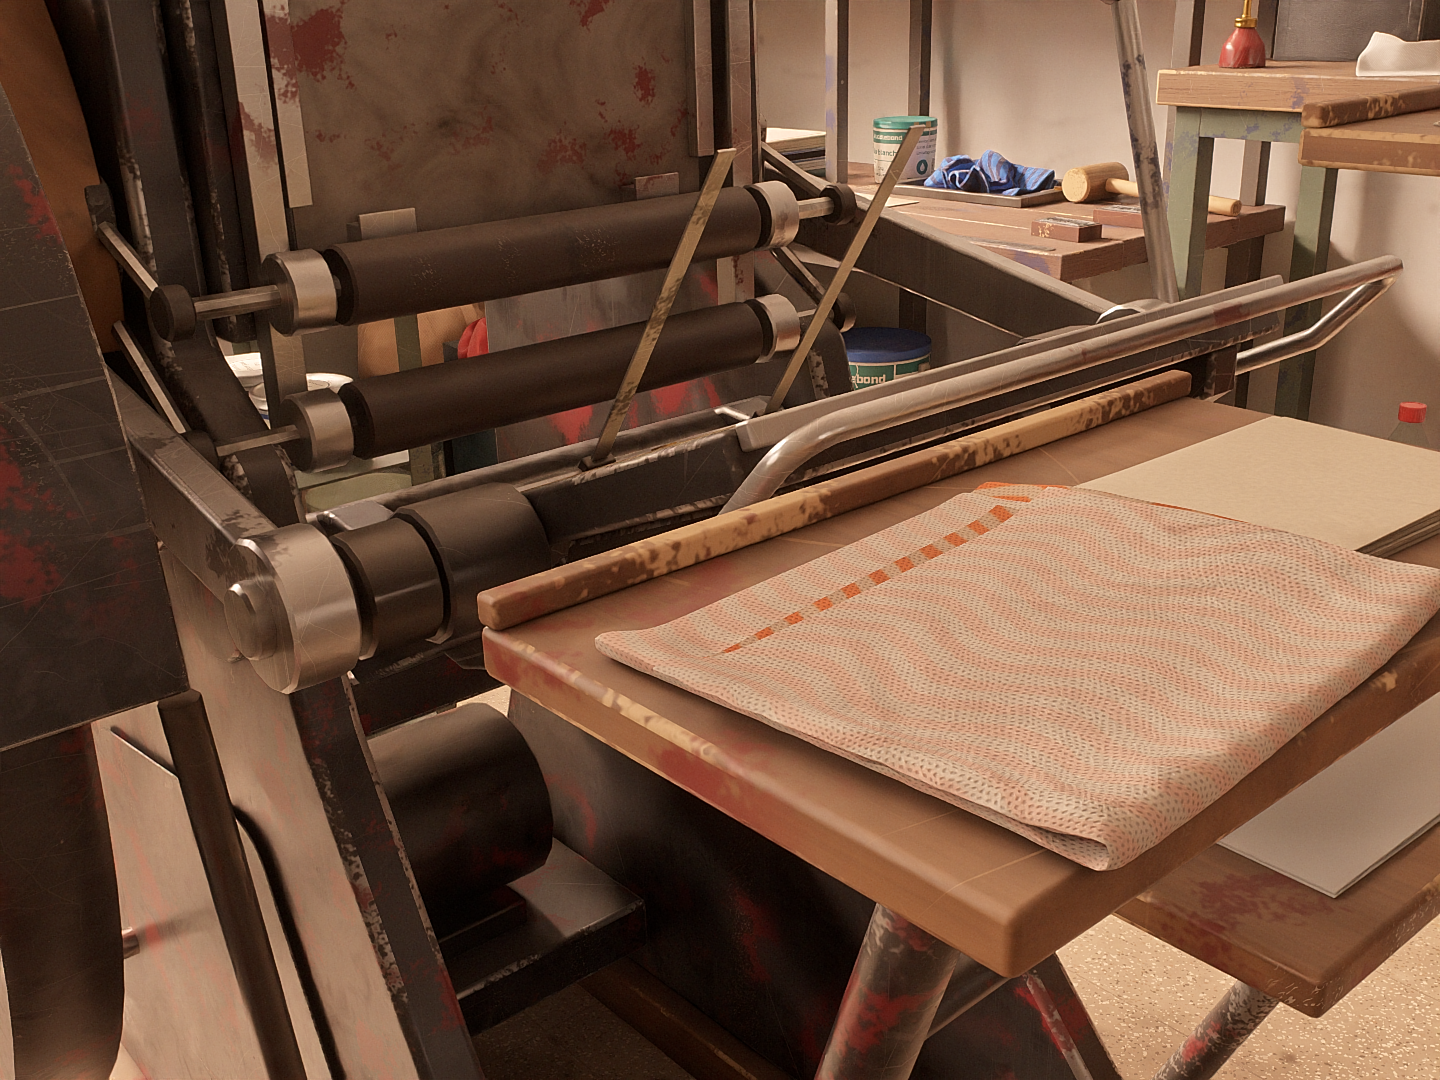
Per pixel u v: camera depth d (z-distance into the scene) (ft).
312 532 2.144
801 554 1.504
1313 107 2.050
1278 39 6.843
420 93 3.143
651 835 4.995
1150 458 1.763
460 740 4.830
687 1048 5.016
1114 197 8.103
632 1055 5.161
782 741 1.141
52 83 2.859
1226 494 1.564
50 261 1.904
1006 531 1.507
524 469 3.434
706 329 3.552
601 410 4.571
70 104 2.873
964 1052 4.041
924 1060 4.183
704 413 3.796
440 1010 2.960
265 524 2.232
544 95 3.342
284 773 3.062
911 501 1.644
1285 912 1.574
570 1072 5.089
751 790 1.100
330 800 2.934
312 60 2.971
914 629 1.292
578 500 2.244
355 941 2.999
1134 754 1.064
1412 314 7.417
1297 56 6.801
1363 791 1.785
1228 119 6.388
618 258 3.308
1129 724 1.120
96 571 1.902
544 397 3.273
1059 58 8.589
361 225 3.065
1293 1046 5.113
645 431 3.667
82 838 2.118
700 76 3.570
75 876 2.138
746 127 3.657
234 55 2.795
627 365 3.402
